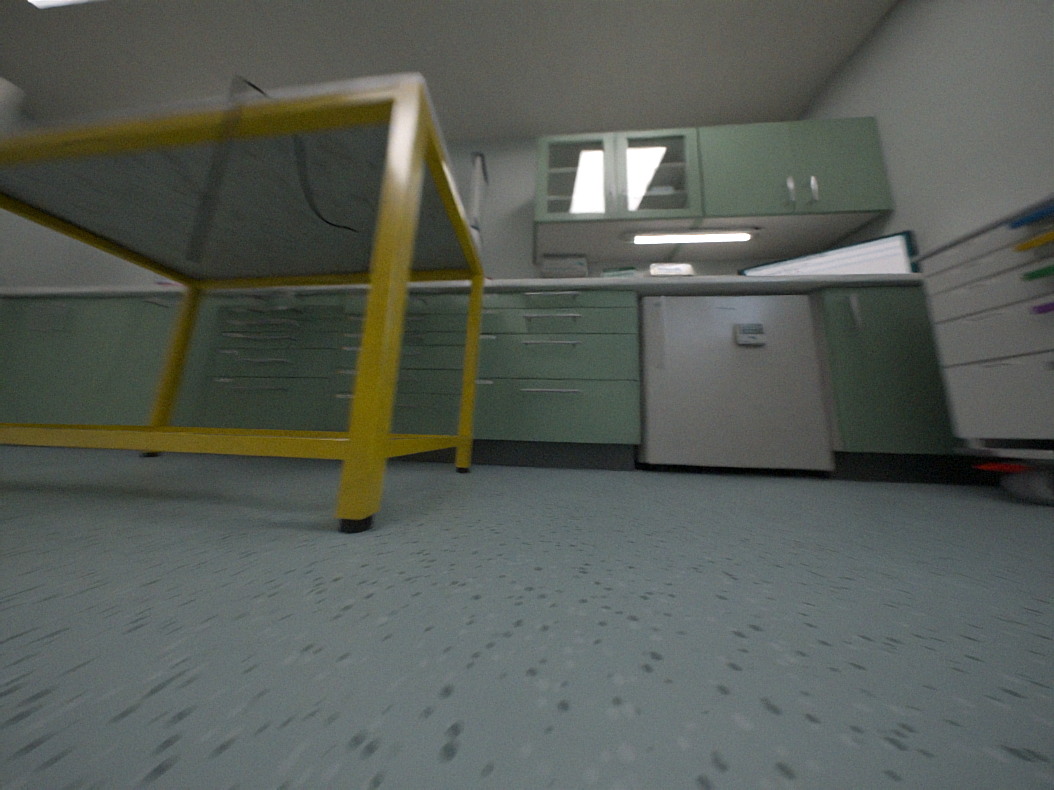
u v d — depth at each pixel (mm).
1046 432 512
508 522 340
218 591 183
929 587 216
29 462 682
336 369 959
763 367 856
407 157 364
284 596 180
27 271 1709
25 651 131
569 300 932
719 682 126
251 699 112
